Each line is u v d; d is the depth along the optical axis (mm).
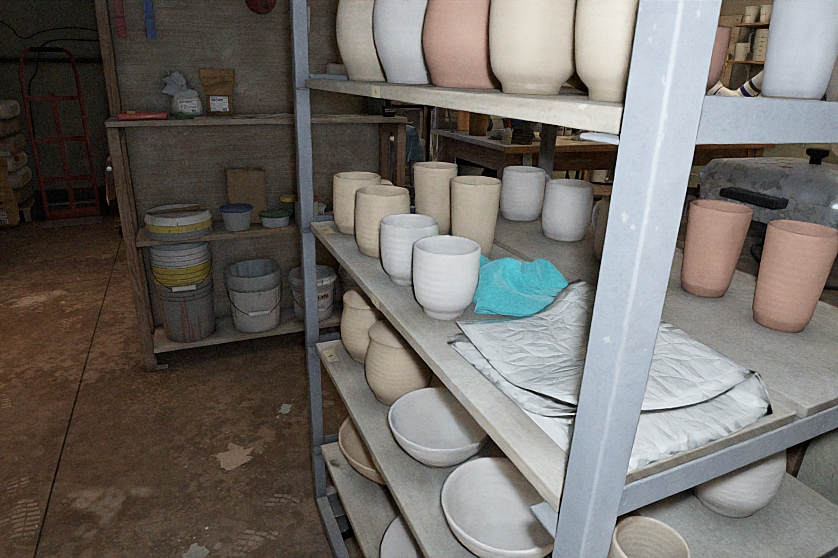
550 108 317
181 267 1884
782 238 576
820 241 554
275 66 1977
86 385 1861
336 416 1751
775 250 587
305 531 1302
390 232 674
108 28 1702
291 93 2033
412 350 836
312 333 1082
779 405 464
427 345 553
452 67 549
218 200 2058
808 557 607
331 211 2178
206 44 1862
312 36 1993
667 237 255
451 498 622
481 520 637
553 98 348
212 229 1948
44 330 2236
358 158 2225
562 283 698
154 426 1664
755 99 280
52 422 1657
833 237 554
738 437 427
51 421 1661
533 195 1018
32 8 3898
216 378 1939
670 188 245
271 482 1456
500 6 406
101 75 4230
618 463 301
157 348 1948
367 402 888
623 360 272
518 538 618
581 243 912
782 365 532
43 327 2262
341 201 900
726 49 642
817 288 578
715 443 415
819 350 565
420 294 603
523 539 616
